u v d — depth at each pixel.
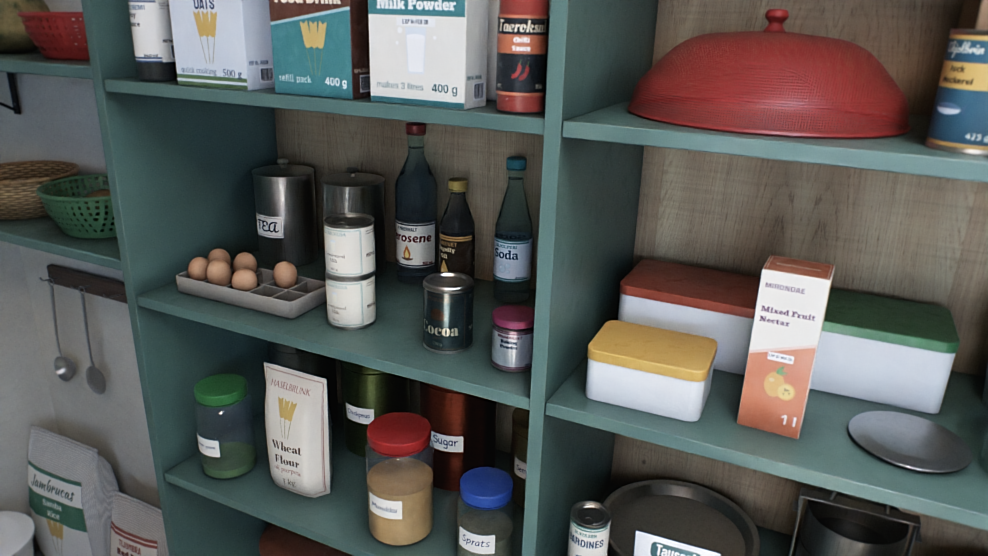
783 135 0.747
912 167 0.678
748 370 0.874
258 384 1.556
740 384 0.999
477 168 1.294
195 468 1.378
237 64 1.000
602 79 0.912
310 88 0.958
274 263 1.388
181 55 1.035
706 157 1.117
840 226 1.064
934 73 0.955
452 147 1.303
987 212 0.977
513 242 1.211
